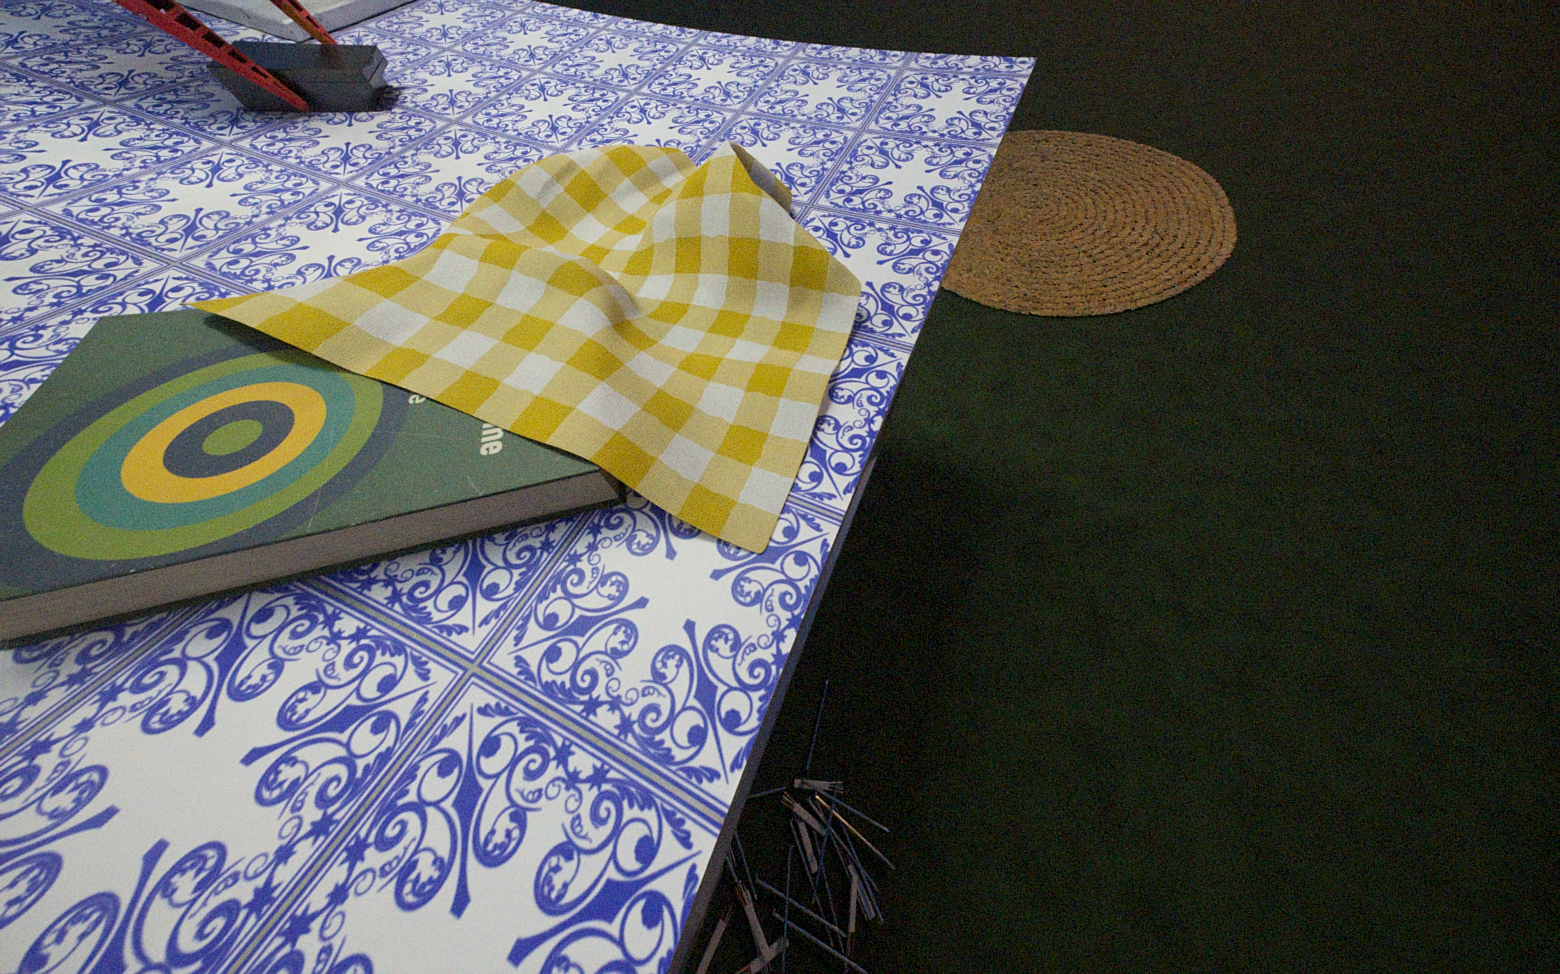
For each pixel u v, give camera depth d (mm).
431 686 165
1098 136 1870
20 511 174
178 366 210
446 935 133
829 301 244
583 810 143
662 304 269
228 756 159
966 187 316
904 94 393
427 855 141
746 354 240
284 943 136
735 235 246
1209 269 1431
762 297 254
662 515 195
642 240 287
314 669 171
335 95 404
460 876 138
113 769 161
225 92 429
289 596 186
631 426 191
